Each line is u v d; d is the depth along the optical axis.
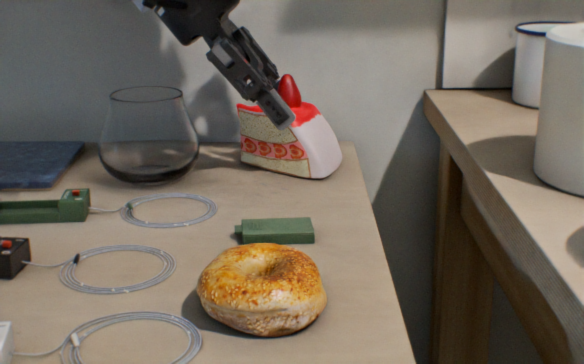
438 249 0.974
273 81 0.864
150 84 0.952
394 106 0.964
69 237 0.689
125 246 0.668
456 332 0.972
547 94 0.617
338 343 0.523
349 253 0.656
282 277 0.536
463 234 0.933
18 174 0.820
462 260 0.943
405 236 1.015
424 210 1.005
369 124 0.970
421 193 0.998
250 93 0.781
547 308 0.616
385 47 0.942
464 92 0.936
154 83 0.952
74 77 0.949
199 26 0.790
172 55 0.942
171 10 0.792
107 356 0.509
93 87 0.953
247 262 0.571
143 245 0.670
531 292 0.656
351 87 0.956
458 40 0.929
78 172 0.855
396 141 0.977
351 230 0.702
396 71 0.951
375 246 0.670
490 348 1.065
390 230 1.013
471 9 0.918
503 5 0.917
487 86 0.946
